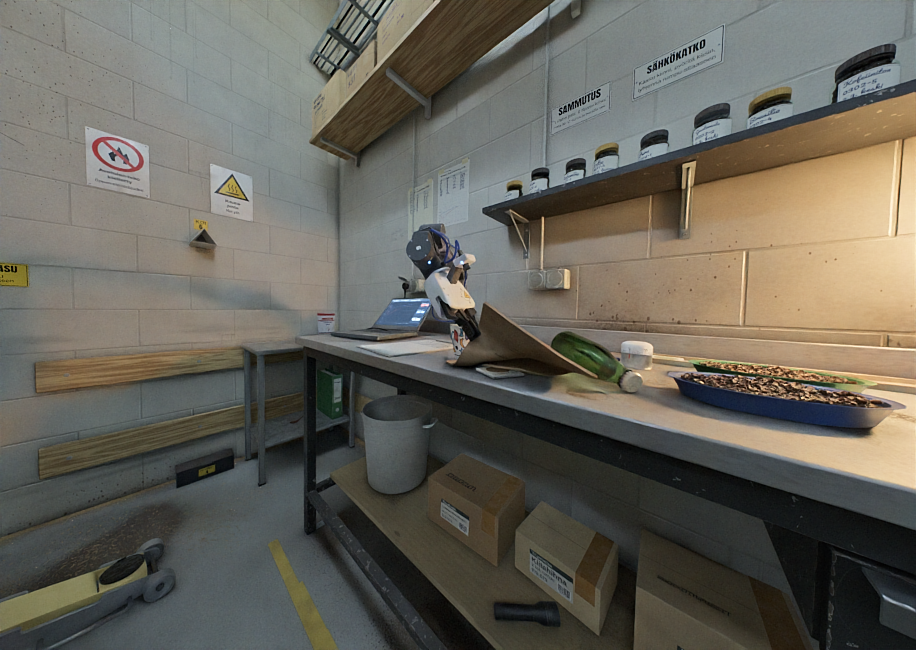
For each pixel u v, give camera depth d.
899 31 0.524
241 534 1.153
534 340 0.422
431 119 1.423
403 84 1.283
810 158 0.593
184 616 0.847
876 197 0.543
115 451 1.324
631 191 0.772
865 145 0.545
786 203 0.622
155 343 1.431
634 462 0.346
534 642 0.627
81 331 1.252
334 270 2.161
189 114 1.498
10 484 1.130
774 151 0.570
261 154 1.760
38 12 1.140
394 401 1.389
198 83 1.521
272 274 1.832
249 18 1.687
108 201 1.297
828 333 0.585
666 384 0.481
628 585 0.761
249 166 1.714
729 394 0.355
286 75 1.854
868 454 0.251
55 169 1.185
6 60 1.091
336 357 0.936
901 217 0.525
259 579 0.965
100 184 1.276
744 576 0.598
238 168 1.672
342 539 0.927
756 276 0.655
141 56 1.359
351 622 0.839
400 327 1.244
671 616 0.537
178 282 1.489
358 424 2.008
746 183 0.663
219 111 1.594
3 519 1.121
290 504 1.331
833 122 0.481
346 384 2.130
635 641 0.577
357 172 1.962
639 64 0.807
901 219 0.526
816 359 0.581
